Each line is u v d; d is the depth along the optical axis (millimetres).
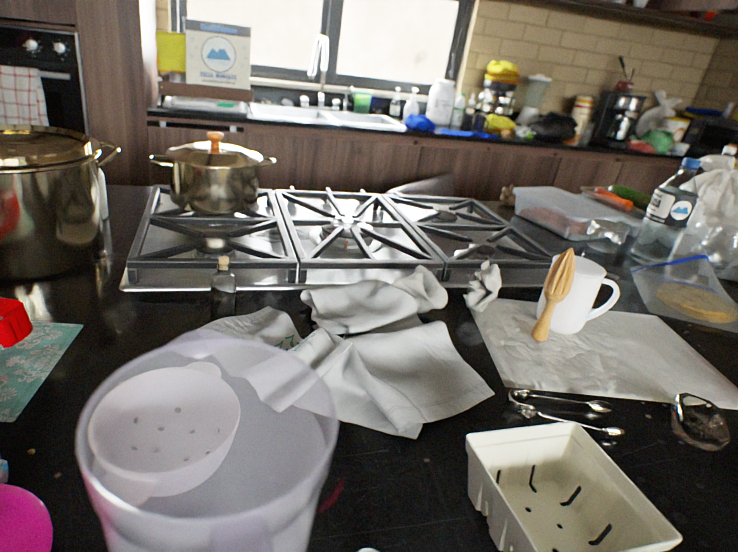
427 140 2646
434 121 2963
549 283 745
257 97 2901
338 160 2579
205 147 1004
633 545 428
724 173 1356
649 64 3444
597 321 879
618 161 3045
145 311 731
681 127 3267
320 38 2625
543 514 479
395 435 562
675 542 390
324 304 794
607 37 3275
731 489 546
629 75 3158
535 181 2938
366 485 493
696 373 759
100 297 751
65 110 2144
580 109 3200
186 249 849
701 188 1396
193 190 968
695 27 3279
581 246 1245
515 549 411
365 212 1264
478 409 621
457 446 557
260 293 823
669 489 535
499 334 795
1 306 585
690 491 536
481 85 3222
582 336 822
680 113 3705
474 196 2885
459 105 2977
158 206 1125
